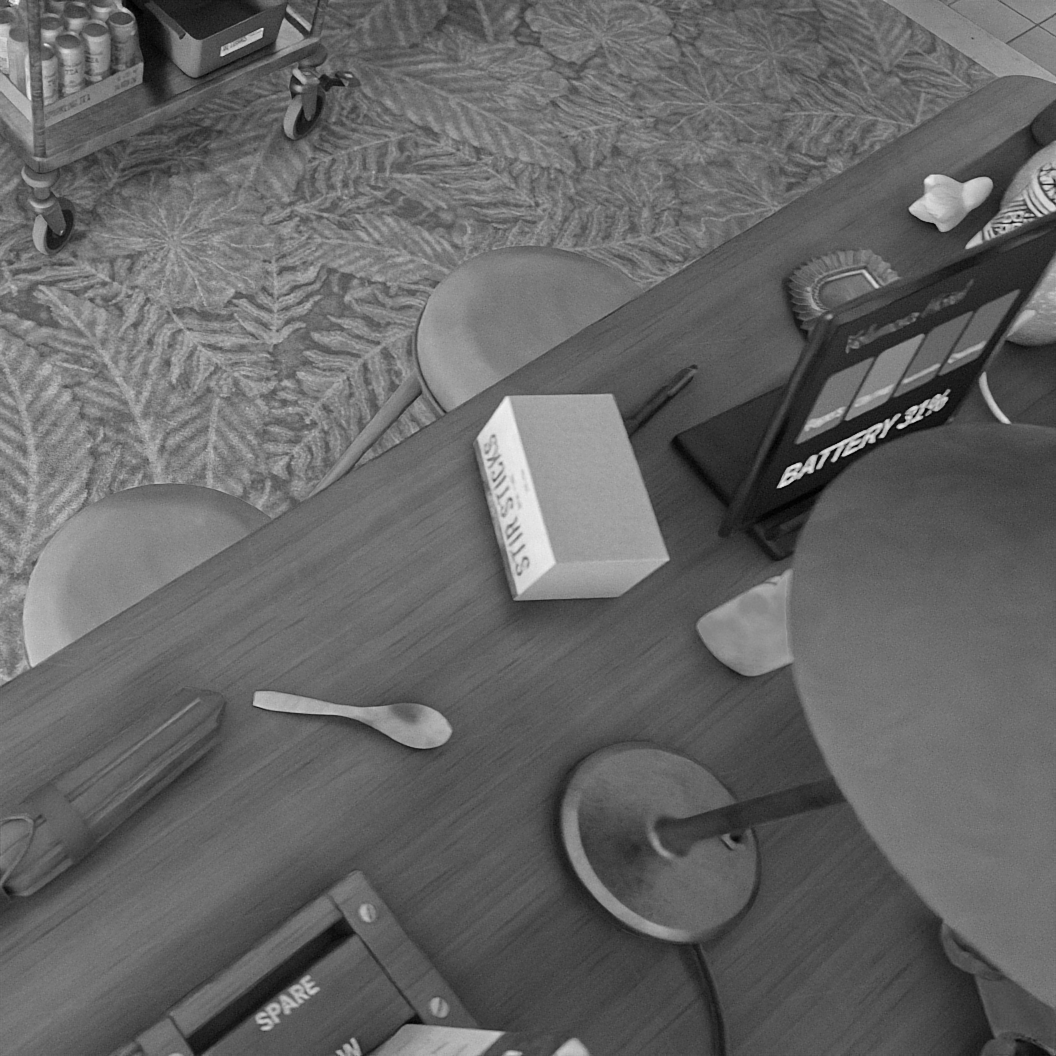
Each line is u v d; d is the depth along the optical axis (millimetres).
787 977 542
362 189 2073
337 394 1833
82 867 549
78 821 511
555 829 567
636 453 693
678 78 2284
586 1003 531
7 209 1998
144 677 601
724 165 2161
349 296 1941
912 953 551
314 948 527
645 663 622
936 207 785
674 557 657
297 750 585
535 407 630
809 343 527
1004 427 343
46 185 1732
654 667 621
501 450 644
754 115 2240
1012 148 857
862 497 326
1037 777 262
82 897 542
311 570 639
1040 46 2405
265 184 2066
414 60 2266
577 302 1070
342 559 644
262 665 608
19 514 1686
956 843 273
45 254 1949
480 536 657
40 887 543
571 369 724
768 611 572
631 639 629
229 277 1947
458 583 641
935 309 556
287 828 565
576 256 1109
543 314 1059
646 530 594
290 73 2225
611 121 2207
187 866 552
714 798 564
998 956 270
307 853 559
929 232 806
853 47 2367
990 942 270
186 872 551
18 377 1814
